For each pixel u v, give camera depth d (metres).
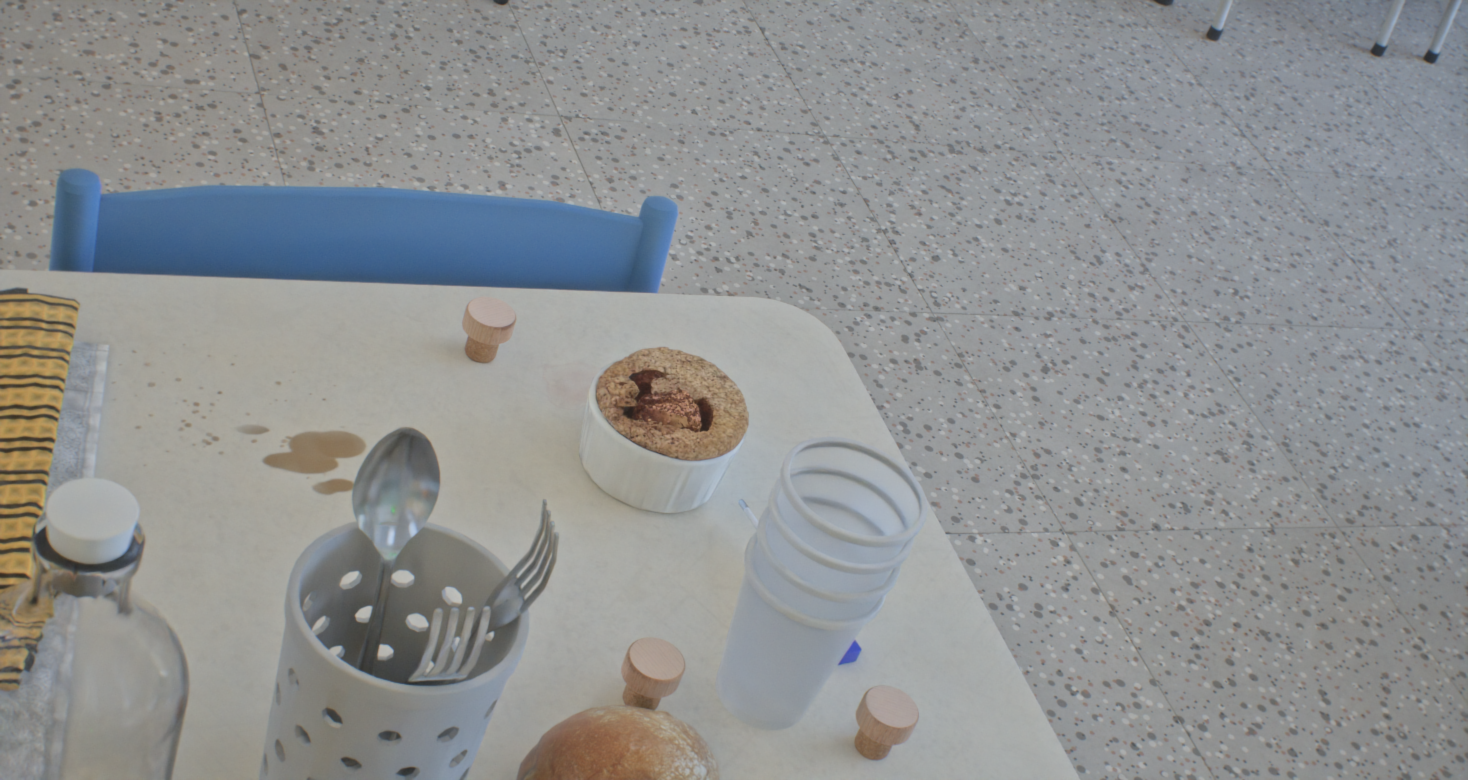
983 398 2.507
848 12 3.226
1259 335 2.816
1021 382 2.558
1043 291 2.742
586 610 1.099
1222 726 2.163
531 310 1.293
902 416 2.429
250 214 1.244
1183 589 2.326
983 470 2.392
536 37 2.879
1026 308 2.696
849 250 2.681
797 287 2.578
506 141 2.646
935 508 2.310
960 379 2.524
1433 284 3.083
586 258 1.352
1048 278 2.772
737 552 1.171
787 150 2.836
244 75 2.589
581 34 2.923
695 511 1.188
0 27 2.515
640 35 2.971
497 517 1.136
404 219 1.285
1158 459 2.513
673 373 1.190
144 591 1.020
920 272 2.690
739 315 1.355
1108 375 2.628
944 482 2.353
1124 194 3.021
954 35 3.272
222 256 1.253
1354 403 2.750
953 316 2.630
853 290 2.610
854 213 2.757
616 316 1.315
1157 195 3.049
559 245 1.338
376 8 2.813
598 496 1.174
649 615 1.110
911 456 2.373
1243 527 2.454
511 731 1.018
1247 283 2.920
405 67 2.716
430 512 0.913
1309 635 2.328
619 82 2.848
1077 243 2.869
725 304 1.360
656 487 1.160
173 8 2.663
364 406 1.176
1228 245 2.992
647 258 1.362
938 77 3.141
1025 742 1.118
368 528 0.906
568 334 1.285
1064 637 2.201
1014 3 3.434
